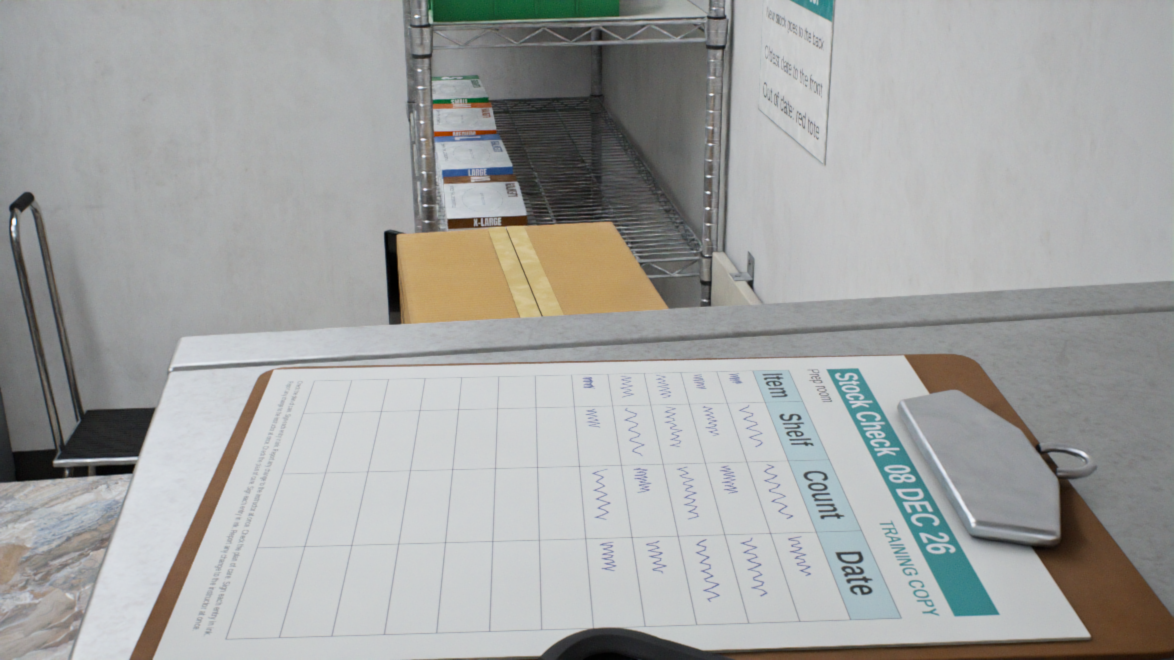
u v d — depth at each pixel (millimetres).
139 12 3078
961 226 1227
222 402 573
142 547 464
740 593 428
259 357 615
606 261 1738
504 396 567
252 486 495
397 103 3241
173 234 3278
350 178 3292
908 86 1334
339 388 575
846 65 1513
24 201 2999
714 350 624
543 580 436
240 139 3218
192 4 3089
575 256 1755
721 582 434
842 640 405
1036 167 1075
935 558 447
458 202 2175
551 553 451
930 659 398
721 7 1980
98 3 3058
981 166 1177
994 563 444
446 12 1967
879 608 420
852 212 1522
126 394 3410
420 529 466
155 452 530
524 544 457
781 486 494
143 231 3265
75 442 3182
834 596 427
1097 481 505
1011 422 545
